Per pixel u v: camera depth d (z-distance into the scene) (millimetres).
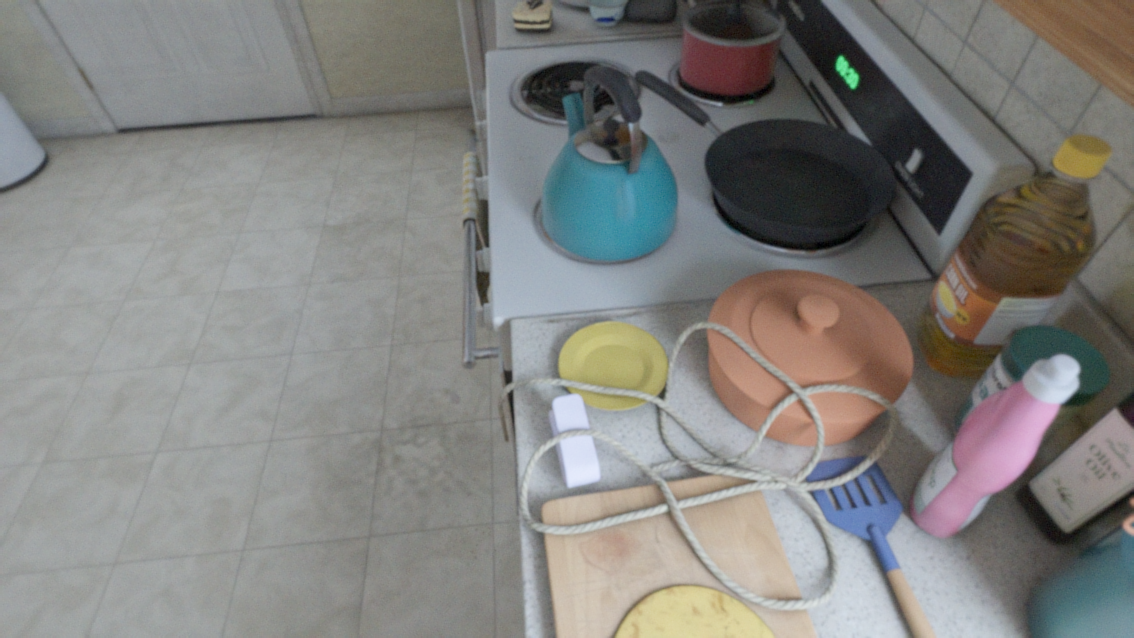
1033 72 736
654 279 869
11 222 2431
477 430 1764
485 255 988
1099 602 480
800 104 1157
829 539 611
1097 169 558
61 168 2664
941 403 719
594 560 589
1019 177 735
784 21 1129
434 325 2026
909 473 663
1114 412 517
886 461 672
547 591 593
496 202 990
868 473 658
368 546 1553
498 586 1481
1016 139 770
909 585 576
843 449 683
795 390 632
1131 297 639
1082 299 685
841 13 1037
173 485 1676
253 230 2363
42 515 1629
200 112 2818
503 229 946
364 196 2483
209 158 2685
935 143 827
